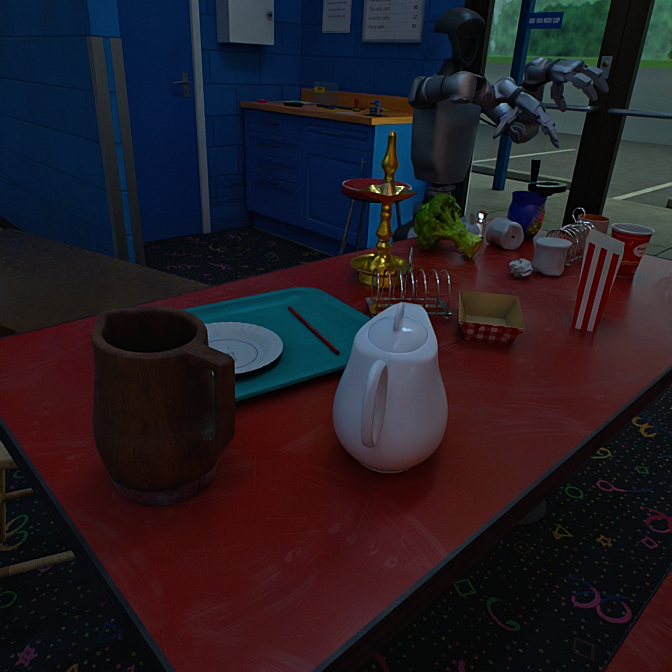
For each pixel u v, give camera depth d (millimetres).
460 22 1561
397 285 1189
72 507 566
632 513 1661
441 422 604
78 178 2709
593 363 904
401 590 493
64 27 2369
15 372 799
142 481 547
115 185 2473
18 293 1826
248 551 525
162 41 3490
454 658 1224
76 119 2536
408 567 516
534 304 1128
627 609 1358
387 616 470
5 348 863
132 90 3467
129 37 3352
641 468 1856
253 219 4406
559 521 1617
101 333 529
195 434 546
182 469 551
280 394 777
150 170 3718
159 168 3756
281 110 3638
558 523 1610
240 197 4254
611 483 1780
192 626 453
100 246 2736
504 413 759
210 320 980
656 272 1354
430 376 581
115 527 544
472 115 1692
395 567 515
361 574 507
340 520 566
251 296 1046
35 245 2288
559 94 1554
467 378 841
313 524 559
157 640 440
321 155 3518
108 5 2215
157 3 3395
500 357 909
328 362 860
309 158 3615
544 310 1101
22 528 1505
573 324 1028
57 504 568
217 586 488
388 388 576
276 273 1227
